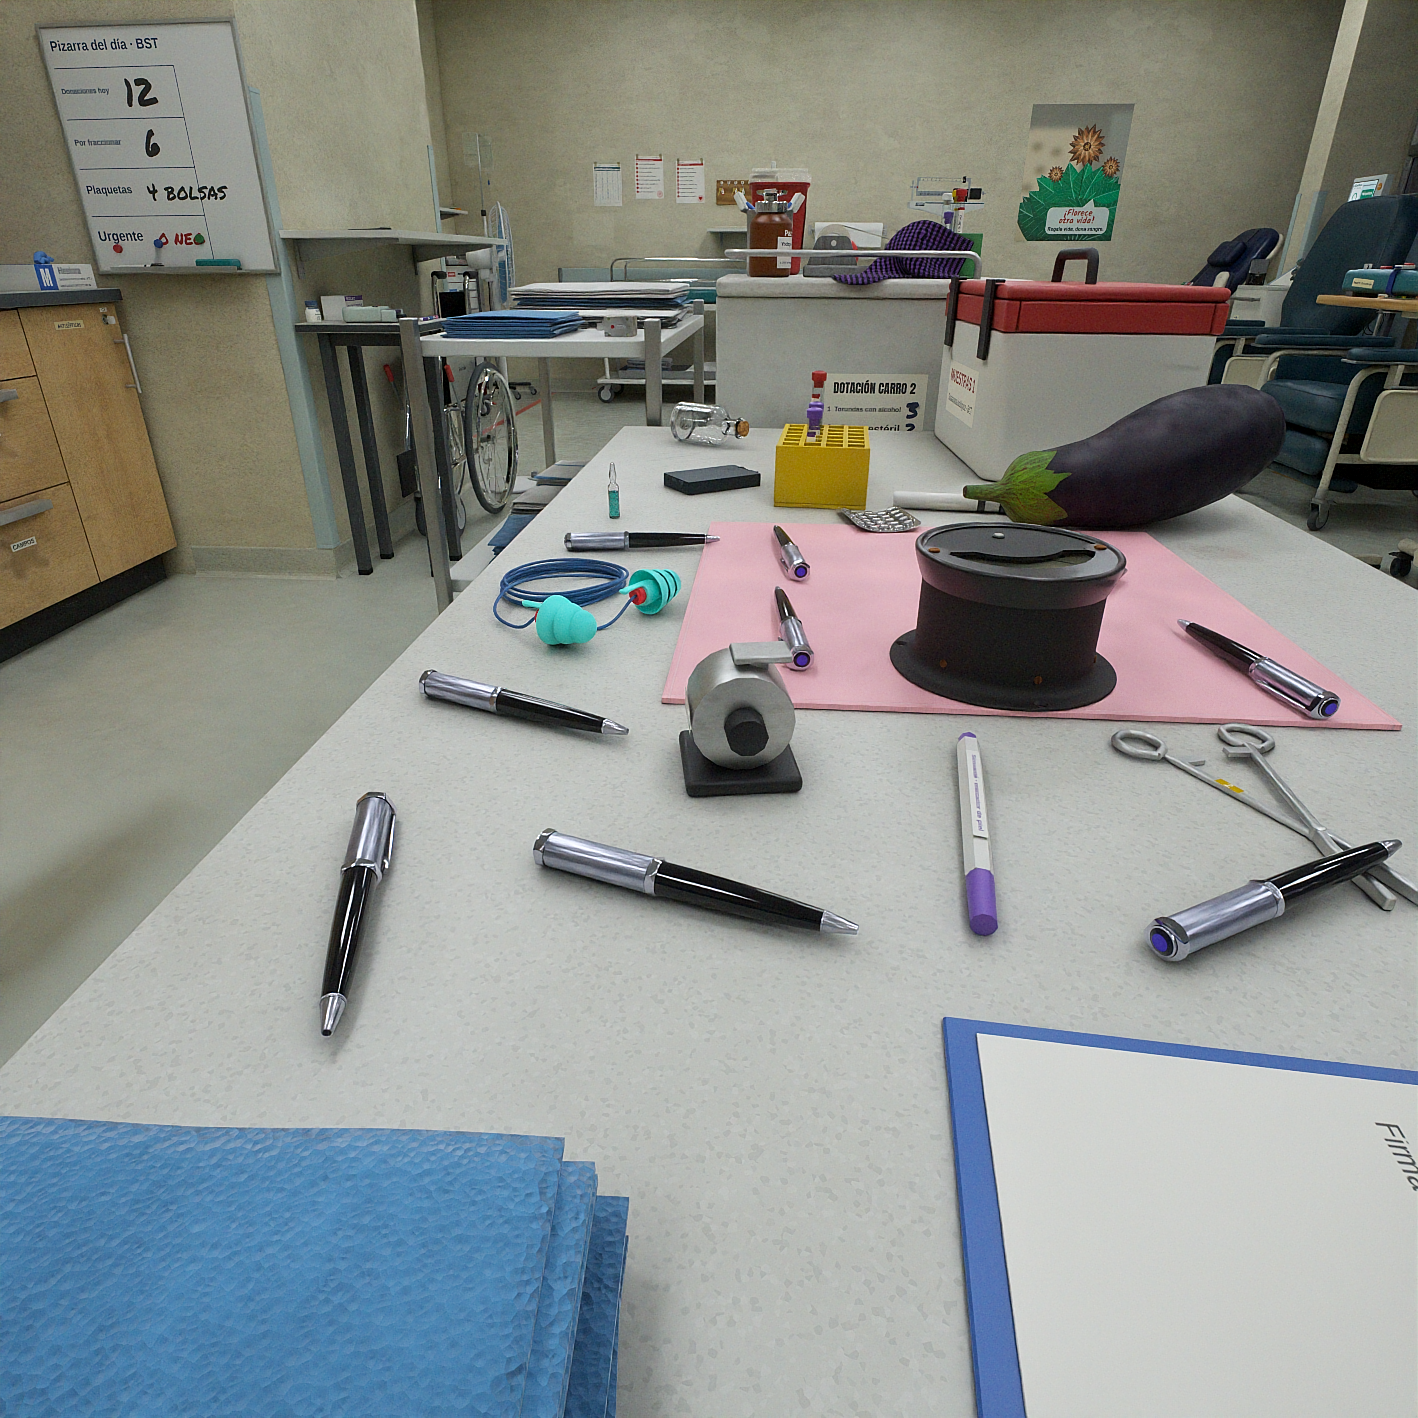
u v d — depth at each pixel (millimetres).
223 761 1910
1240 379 4491
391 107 3281
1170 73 6160
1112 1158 229
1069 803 389
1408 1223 213
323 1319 158
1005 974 295
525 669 515
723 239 6840
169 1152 187
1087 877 342
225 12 2327
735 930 314
